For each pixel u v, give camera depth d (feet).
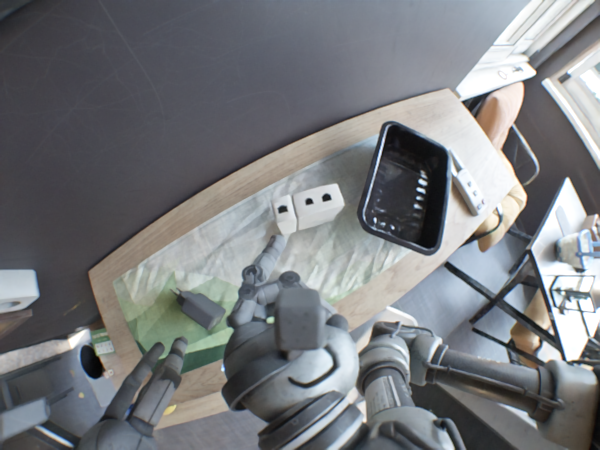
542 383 0.399
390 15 0.567
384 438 0.192
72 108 0.311
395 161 1.216
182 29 0.345
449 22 0.670
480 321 3.768
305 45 0.604
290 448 0.190
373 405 0.449
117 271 0.992
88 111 0.352
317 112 1.079
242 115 0.810
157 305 0.970
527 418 0.622
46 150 0.328
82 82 0.284
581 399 0.275
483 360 0.657
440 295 3.902
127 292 0.968
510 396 0.462
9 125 0.214
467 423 0.916
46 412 0.175
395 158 1.221
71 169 0.440
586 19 1.047
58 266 0.729
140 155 0.640
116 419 0.276
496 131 2.049
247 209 1.115
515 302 3.878
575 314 1.515
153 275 1.006
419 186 1.188
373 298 1.045
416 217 1.136
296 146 1.212
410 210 1.152
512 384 0.481
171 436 2.817
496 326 3.732
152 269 1.013
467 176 1.166
